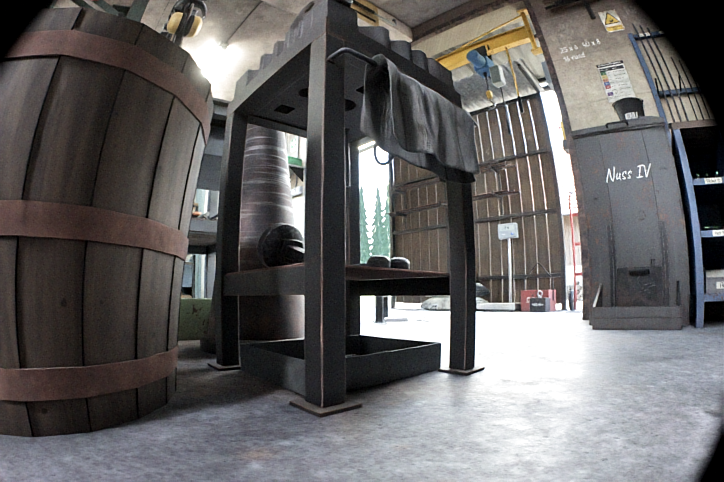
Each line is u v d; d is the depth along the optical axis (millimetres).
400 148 554
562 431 319
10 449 199
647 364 540
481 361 786
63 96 245
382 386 595
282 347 775
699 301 906
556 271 3237
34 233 247
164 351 437
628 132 1241
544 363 700
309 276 478
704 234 883
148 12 2184
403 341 805
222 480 253
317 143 474
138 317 371
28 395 242
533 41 2022
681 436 215
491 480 245
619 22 1337
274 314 928
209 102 489
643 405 333
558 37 1741
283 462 298
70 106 255
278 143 1020
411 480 261
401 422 410
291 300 969
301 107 743
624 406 349
